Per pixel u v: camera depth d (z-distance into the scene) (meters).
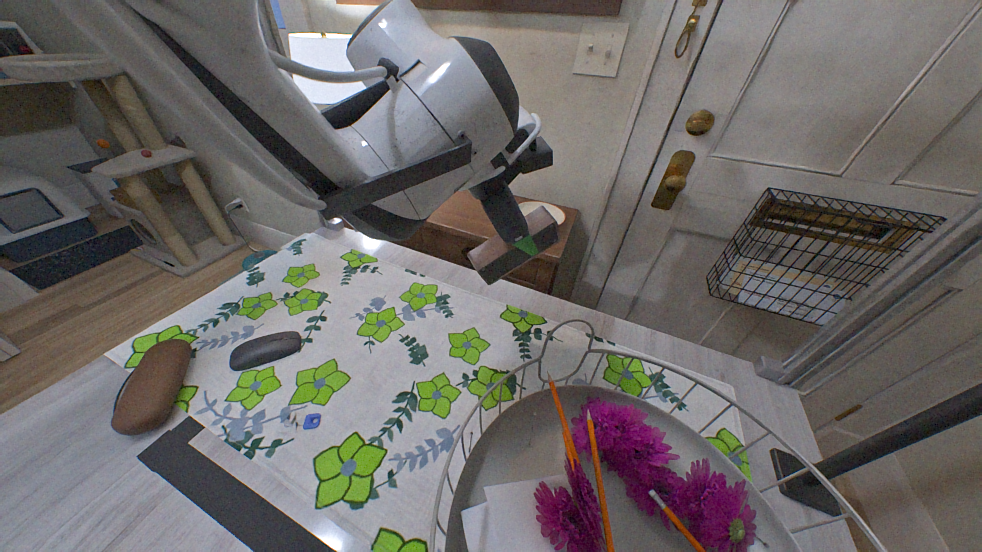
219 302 0.634
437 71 0.217
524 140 0.350
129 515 0.371
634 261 1.098
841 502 0.296
